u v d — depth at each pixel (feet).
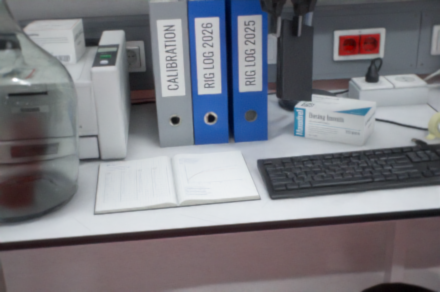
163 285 6.603
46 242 3.465
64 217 3.663
